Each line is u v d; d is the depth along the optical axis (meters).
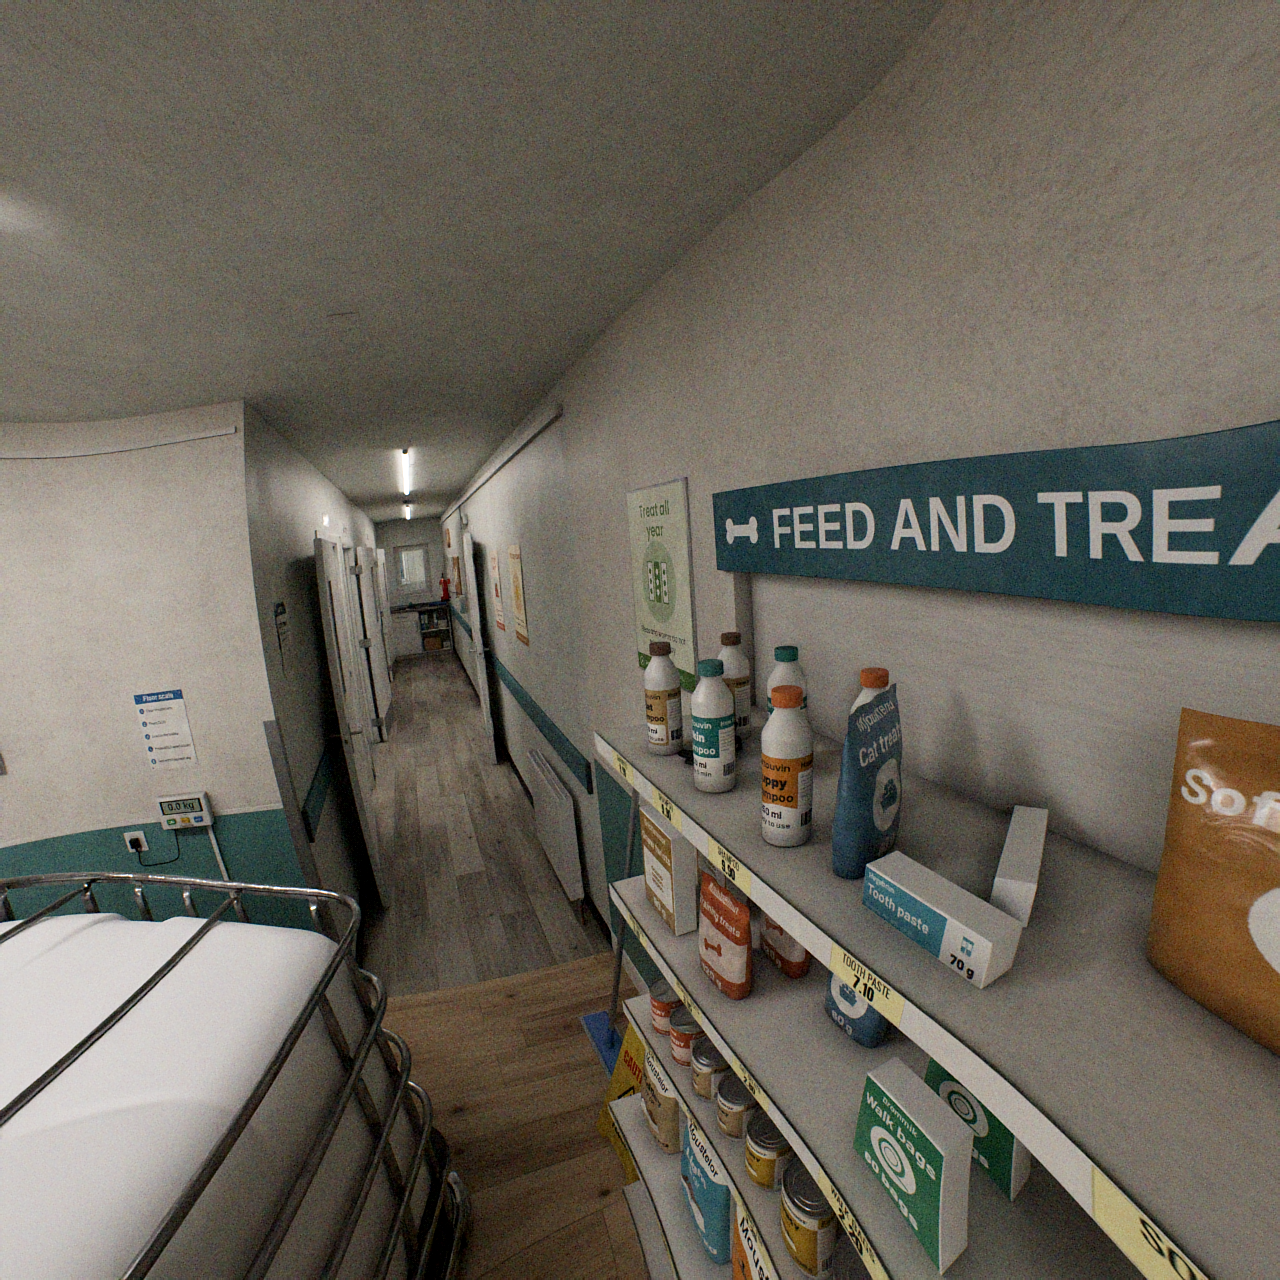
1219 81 0.349
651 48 0.526
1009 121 0.456
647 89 0.593
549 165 0.763
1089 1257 0.384
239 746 1.859
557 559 2.522
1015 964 0.349
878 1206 0.409
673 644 1.482
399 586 10.373
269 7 0.463
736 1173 0.675
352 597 5.464
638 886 1.046
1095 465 0.395
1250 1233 0.211
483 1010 2.122
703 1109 0.805
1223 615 0.316
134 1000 0.759
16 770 1.545
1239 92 0.342
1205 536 0.320
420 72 0.530
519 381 2.137
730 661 0.903
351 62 0.510
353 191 0.738
